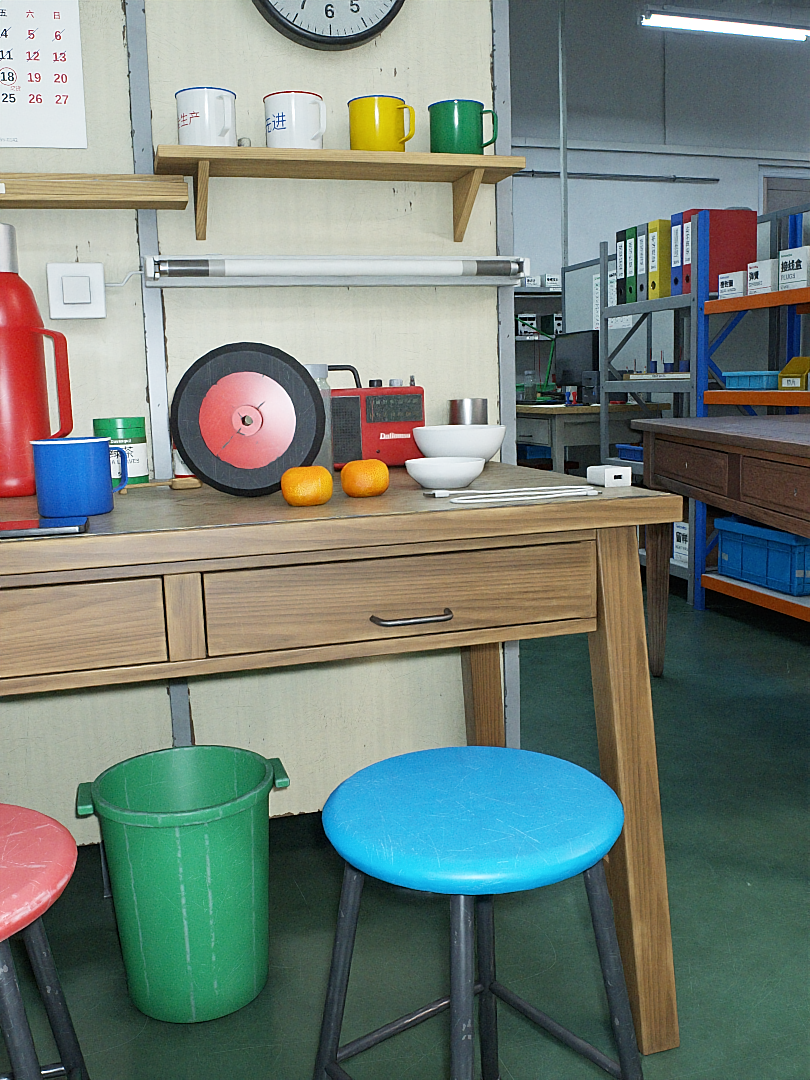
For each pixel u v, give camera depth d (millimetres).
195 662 1086
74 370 1566
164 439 1616
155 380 1598
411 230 1689
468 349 1749
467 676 1773
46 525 1015
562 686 2863
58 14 1482
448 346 1737
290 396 1262
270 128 1515
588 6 7306
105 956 1553
